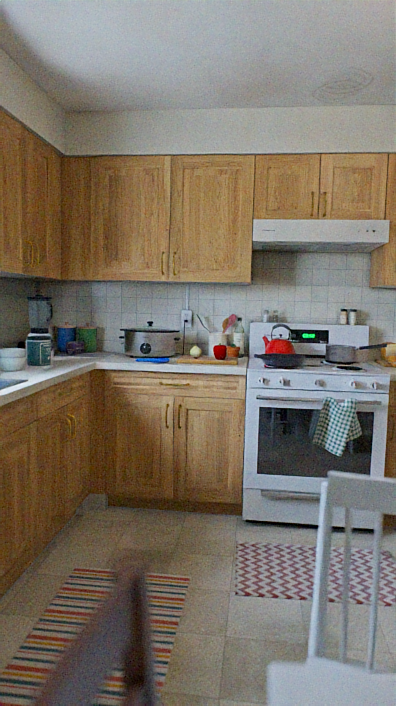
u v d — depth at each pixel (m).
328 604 2.143
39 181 2.809
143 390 2.921
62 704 0.428
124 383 2.936
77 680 0.458
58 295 3.542
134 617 0.596
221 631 1.950
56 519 2.512
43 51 2.338
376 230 2.812
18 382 2.109
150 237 3.108
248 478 2.821
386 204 2.925
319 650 1.167
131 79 2.610
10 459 2.020
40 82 2.673
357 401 2.650
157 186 3.080
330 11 1.965
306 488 2.788
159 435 2.944
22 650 1.810
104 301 3.506
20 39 2.234
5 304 3.112
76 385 2.728
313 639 1.173
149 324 3.202
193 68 2.471
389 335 3.300
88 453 2.964
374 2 1.900
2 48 2.319
